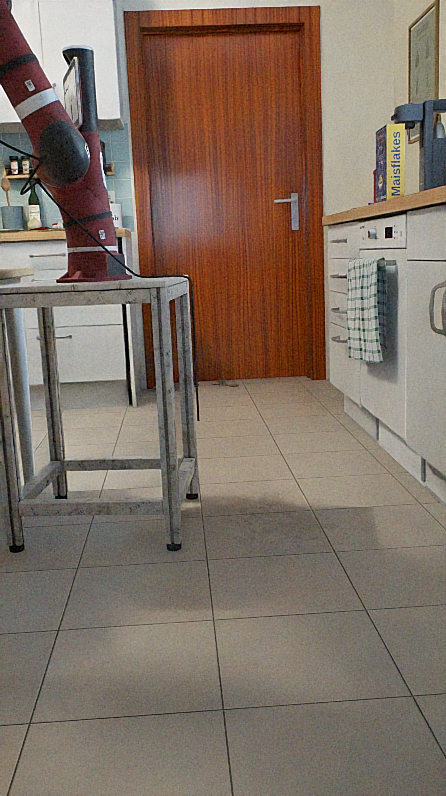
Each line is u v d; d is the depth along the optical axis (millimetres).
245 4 4188
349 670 1425
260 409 3809
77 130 1869
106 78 3908
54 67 3885
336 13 4223
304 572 1866
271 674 1423
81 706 1348
